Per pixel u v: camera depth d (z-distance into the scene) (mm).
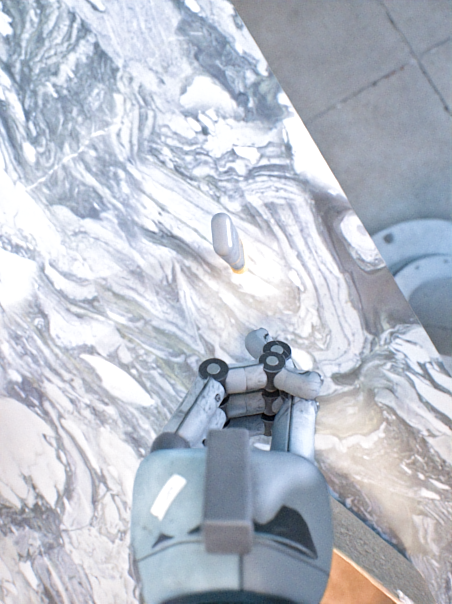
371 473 367
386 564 303
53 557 397
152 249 393
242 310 383
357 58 1133
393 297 369
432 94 1110
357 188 1126
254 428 221
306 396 192
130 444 391
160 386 389
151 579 139
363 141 1127
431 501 362
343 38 1139
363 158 1126
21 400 404
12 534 402
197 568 131
